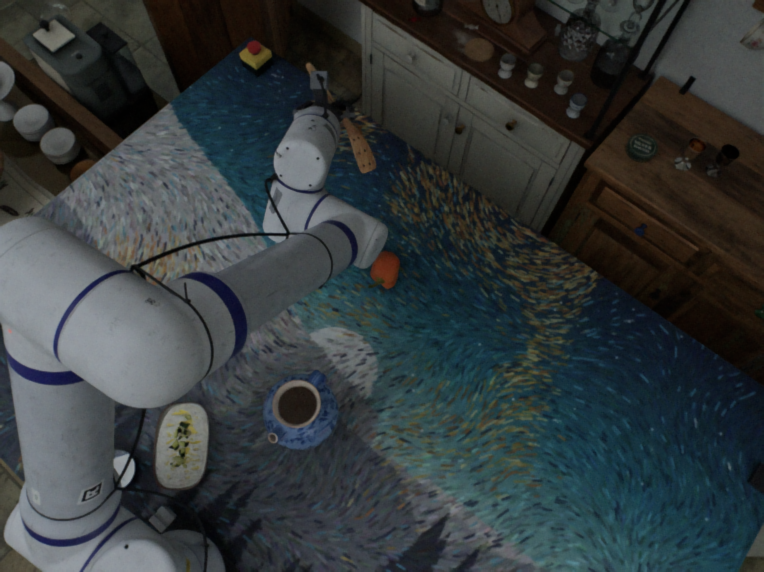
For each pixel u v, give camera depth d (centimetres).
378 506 138.8
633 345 154.9
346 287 159.9
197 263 162.0
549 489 140.8
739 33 168.8
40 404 79.4
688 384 151.1
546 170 208.7
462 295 159.5
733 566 135.0
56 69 197.4
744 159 180.4
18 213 201.4
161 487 136.8
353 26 287.7
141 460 141.9
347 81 293.8
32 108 215.0
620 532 137.4
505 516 138.4
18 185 209.3
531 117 194.9
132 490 105.8
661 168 178.7
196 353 70.2
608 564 134.8
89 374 68.0
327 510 138.3
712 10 169.3
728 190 176.1
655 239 185.0
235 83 185.9
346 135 178.9
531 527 137.5
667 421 147.4
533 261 163.8
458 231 167.0
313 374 129.1
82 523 100.6
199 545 128.5
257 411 146.8
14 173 211.2
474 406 148.1
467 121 219.0
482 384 150.3
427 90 221.9
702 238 170.1
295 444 128.3
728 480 142.2
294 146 109.2
